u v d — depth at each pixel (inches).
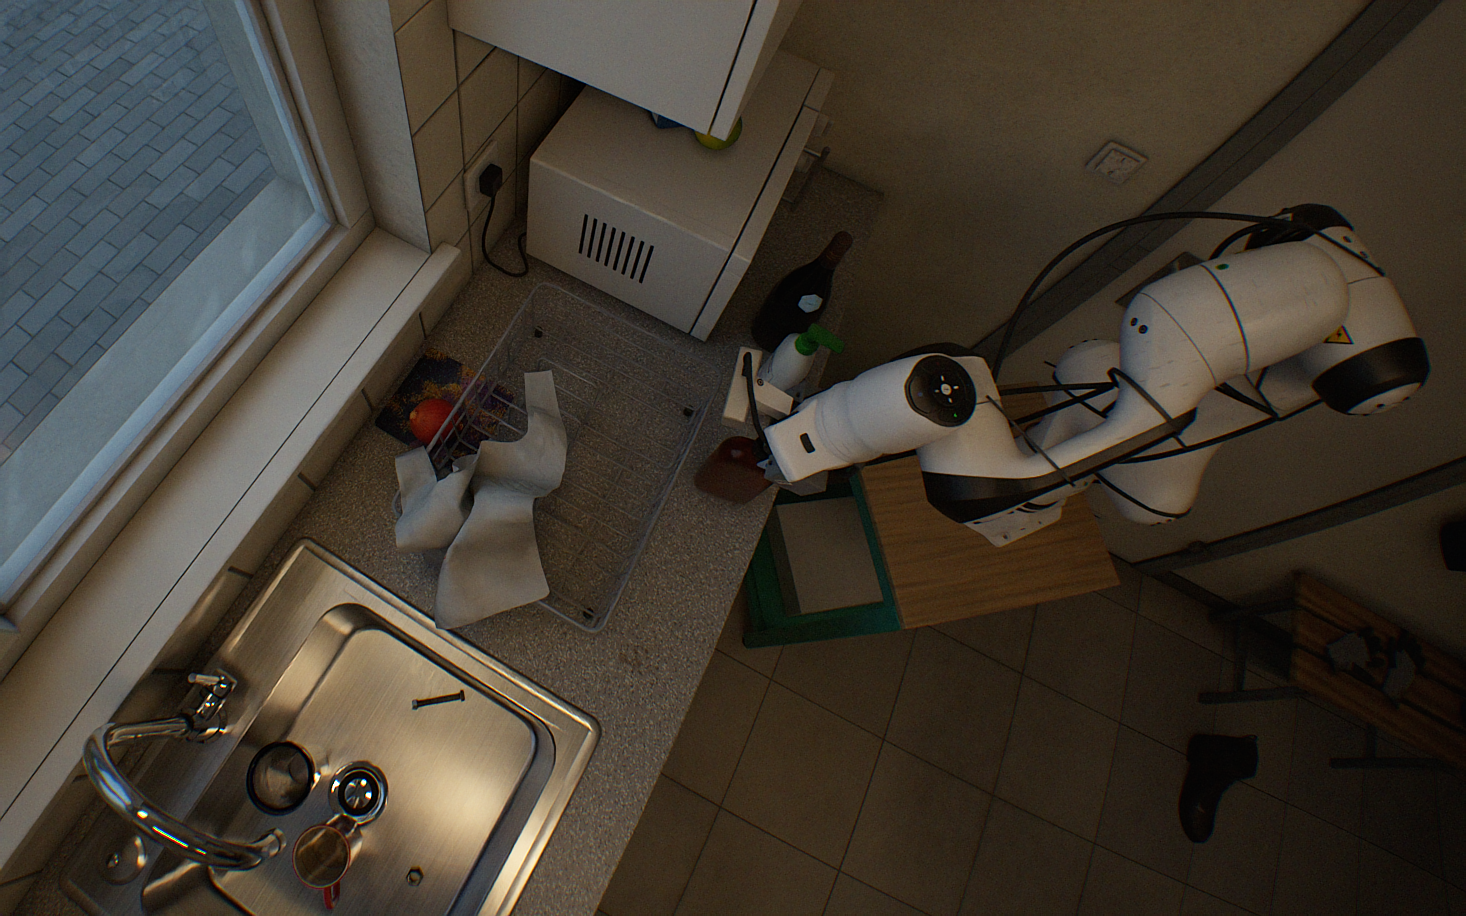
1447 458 38.71
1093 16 35.04
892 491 43.36
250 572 36.22
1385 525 46.49
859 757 62.11
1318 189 33.70
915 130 47.09
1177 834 56.84
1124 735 62.41
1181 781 59.58
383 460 40.45
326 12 26.66
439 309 44.56
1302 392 23.52
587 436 41.72
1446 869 51.92
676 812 59.58
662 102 26.07
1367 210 32.51
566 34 25.89
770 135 40.91
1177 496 28.43
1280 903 51.95
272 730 36.04
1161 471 28.71
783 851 57.87
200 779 31.36
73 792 28.57
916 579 40.45
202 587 29.40
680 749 62.42
